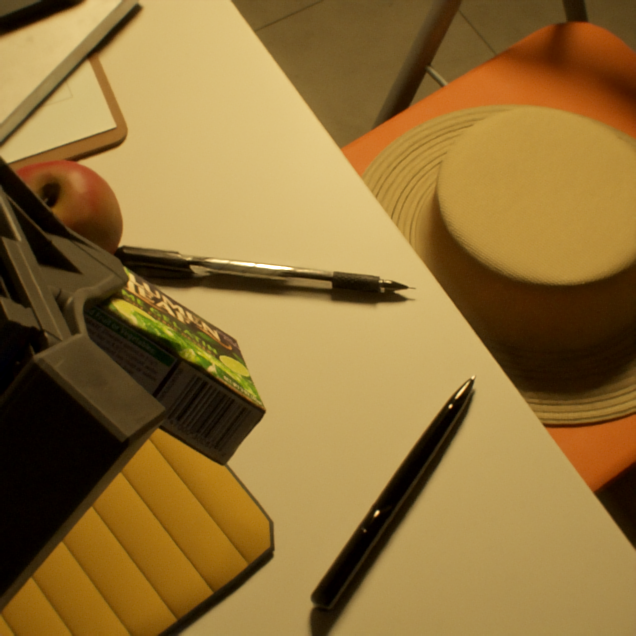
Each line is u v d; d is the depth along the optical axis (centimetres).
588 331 97.9
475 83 112.2
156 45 75.9
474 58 169.9
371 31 172.5
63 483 30.6
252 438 63.7
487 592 59.8
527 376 98.1
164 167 71.7
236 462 63.2
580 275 92.8
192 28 76.5
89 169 65.6
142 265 67.9
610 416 96.5
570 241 94.1
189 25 76.6
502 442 63.3
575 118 99.7
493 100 111.5
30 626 58.9
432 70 114.3
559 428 96.5
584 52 113.8
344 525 61.5
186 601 59.4
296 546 61.0
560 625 59.0
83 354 31.6
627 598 59.5
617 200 95.8
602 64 113.1
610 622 59.0
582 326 97.3
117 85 74.5
